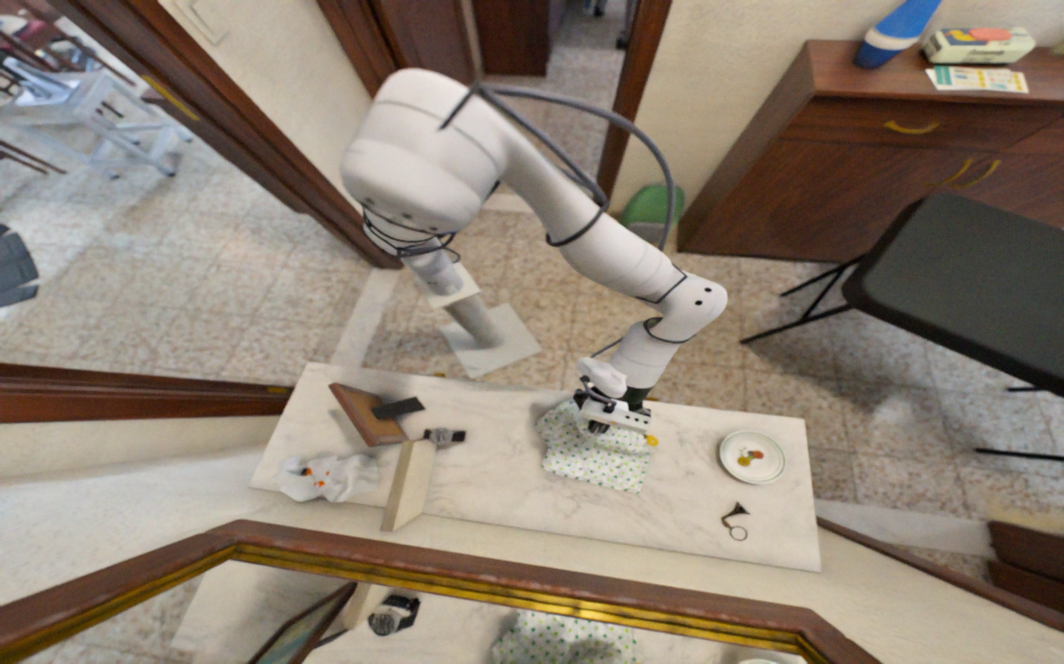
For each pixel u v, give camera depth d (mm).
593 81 2341
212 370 1570
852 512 1262
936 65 852
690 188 1551
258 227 1908
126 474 648
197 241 1882
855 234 1403
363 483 626
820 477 1312
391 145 185
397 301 1687
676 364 1512
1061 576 1044
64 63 2367
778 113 1002
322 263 1795
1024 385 1427
